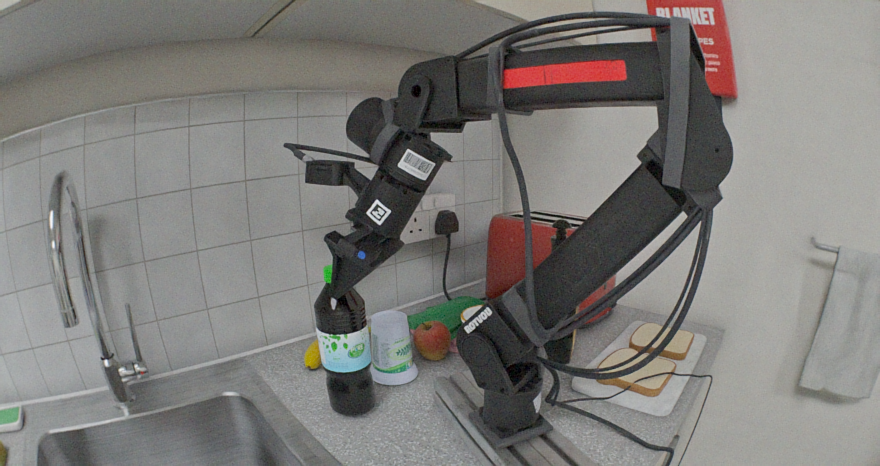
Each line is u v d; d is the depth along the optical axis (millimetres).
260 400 519
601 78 282
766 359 612
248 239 639
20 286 316
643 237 287
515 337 368
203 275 588
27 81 271
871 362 340
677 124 237
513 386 377
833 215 469
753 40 527
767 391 605
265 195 650
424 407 533
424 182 431
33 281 341
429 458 427
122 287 481
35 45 208
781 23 458
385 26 627
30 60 233
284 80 642
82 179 406
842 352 414
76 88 365
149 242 512
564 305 339
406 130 393
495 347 384
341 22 578
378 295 847
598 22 251
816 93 447
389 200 427
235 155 600
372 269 417
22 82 262
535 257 778
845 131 409
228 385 545
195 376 554
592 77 287
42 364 345
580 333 739
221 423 516
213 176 579
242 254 635
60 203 250
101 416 374
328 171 440
